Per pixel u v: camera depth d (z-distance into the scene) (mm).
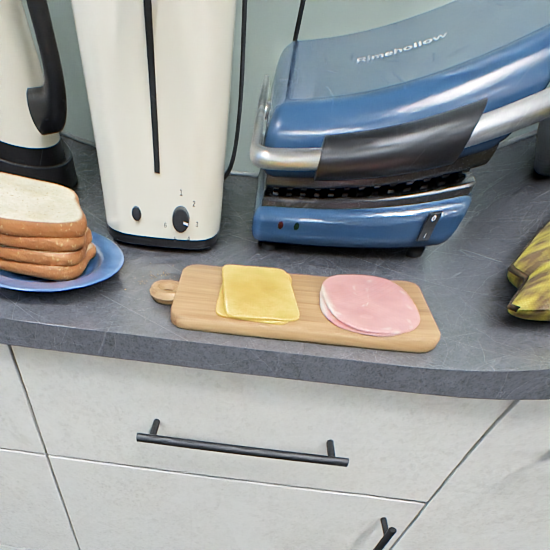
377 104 500
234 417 519
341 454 546
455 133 468
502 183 702
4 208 443
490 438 500
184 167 508
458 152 475
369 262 581
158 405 519
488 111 505
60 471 646
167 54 470
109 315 451
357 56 562
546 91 471
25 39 618
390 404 478
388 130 469
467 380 425
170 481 631
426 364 422
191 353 436
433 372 421
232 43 506
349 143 469
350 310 446
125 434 565
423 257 588
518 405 464
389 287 486
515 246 583
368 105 500
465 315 488
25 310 446
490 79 498
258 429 529
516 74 499
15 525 790
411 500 606
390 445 525
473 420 482
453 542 665
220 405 507
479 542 657
